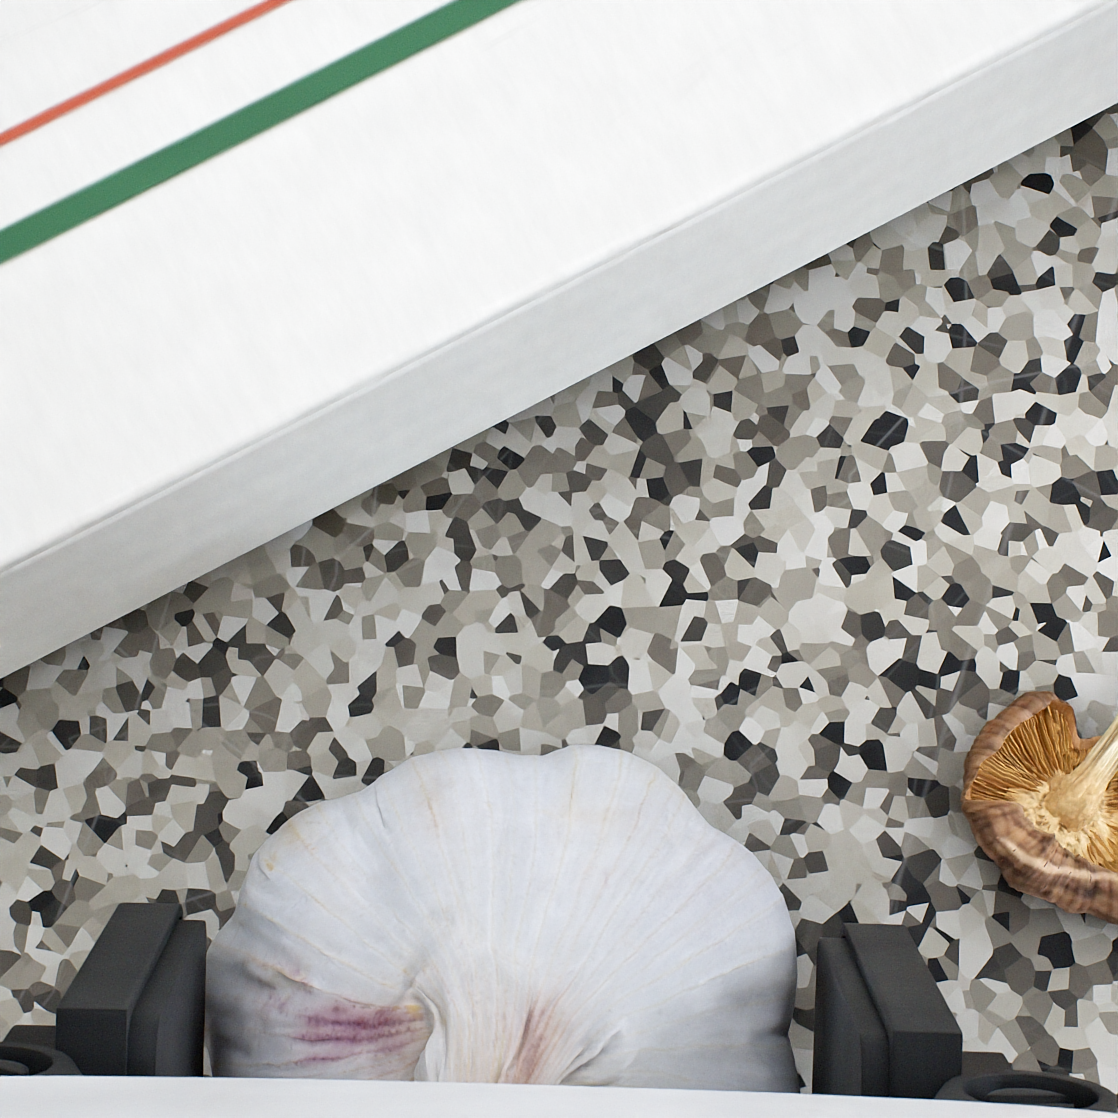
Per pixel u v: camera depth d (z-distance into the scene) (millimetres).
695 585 307
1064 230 311
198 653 307
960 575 306
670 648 306
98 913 303
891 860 301
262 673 307
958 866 301
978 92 277
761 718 304
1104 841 298
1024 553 306
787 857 301
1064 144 313
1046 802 298
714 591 306
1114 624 304
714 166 268
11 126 272
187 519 279
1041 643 304
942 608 305
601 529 308
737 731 304
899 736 303
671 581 307
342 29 272
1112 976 298
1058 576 305
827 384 310
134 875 304
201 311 268
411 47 271
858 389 309
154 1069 239
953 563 306
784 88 269
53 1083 200
